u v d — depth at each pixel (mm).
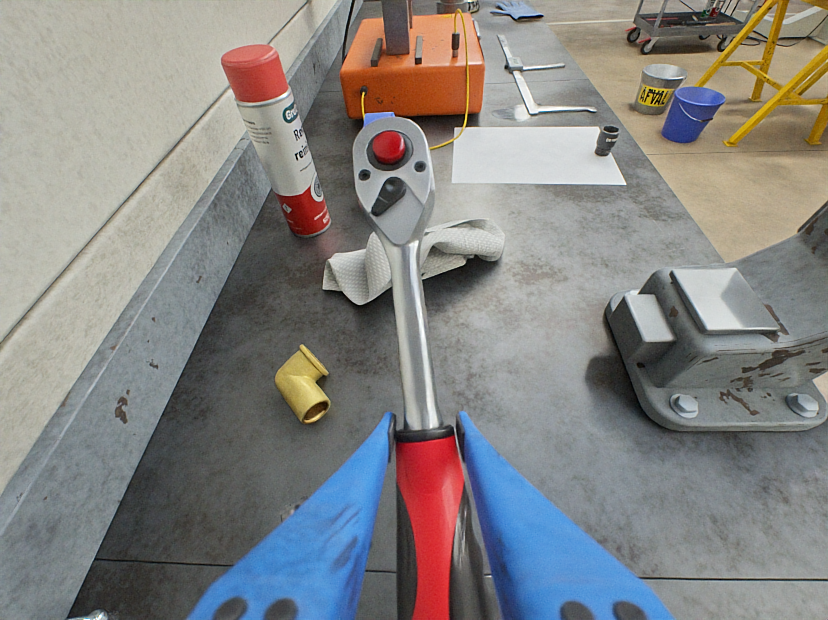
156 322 364
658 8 4346
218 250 472
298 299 461
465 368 385
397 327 143
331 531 67
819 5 1932
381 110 741
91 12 315
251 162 560
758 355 279
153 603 272
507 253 492
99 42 324
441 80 692
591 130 695
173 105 419
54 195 284
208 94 485
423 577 112
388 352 403
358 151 156
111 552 295
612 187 575
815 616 245
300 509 75
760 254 312
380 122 159
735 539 277
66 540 269
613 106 2714
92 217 317
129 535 302
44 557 253
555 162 630
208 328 439
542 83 852
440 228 443
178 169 427
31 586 244
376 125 159
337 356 403
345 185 621
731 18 3268
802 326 271
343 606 55
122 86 349
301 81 777
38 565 249
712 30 3161
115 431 315
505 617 59
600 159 628
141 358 344
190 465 336
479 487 89
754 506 290
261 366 401
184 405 376
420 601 110
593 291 442
